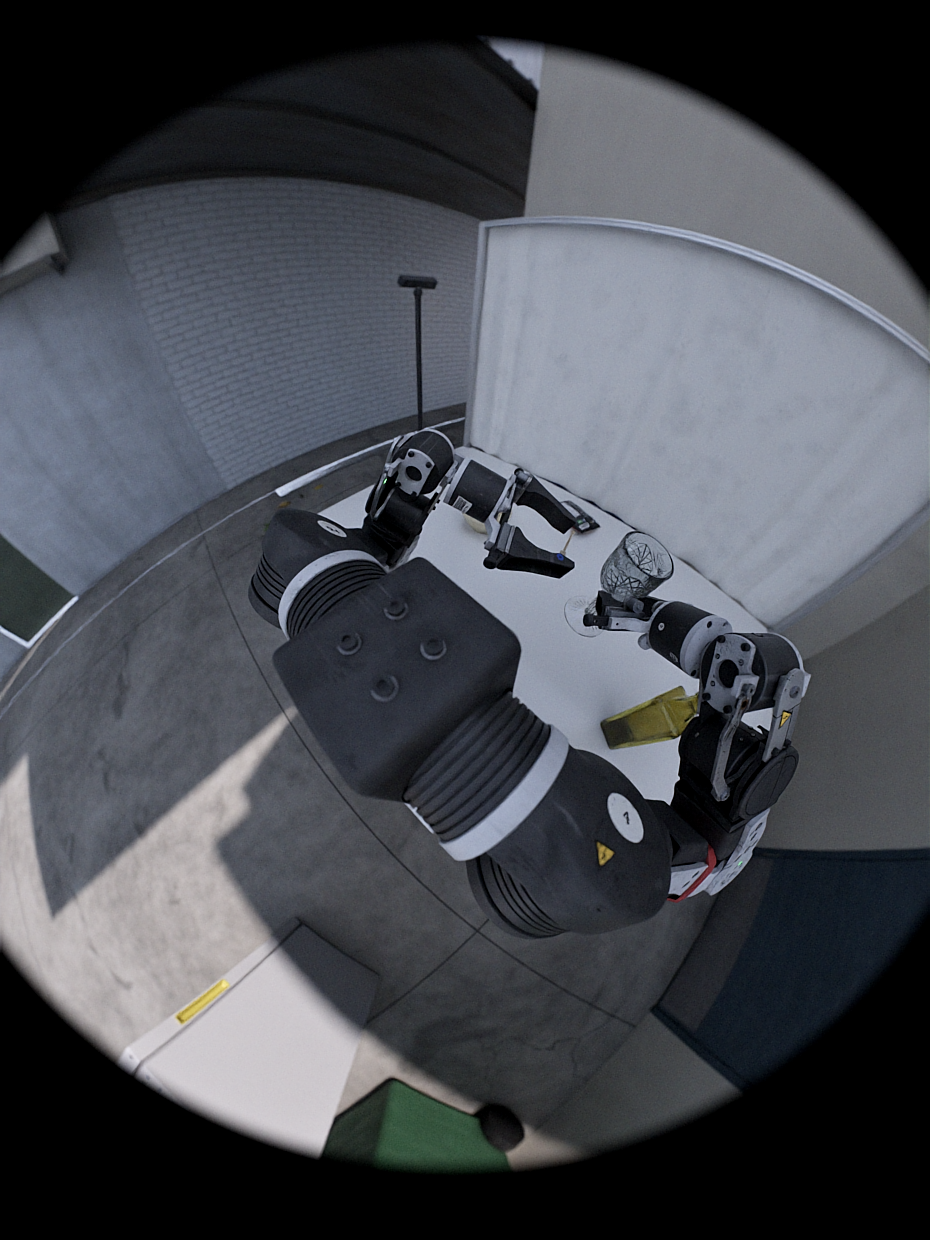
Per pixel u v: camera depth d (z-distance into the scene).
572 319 0.569
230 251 0.887
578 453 0.884
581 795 0.111
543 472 1.031
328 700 0.110
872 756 0.385
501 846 0.098
